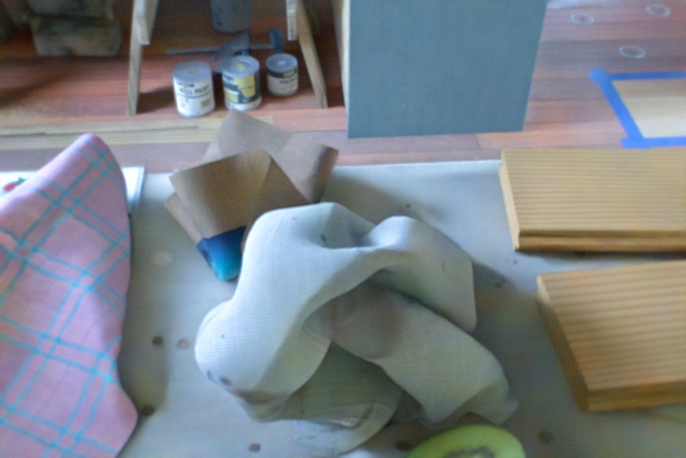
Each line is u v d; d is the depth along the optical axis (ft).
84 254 1.464
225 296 1.509
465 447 1.158
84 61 6.690
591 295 1.435
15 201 1.469
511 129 5.983
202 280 1.539
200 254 1.591
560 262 1.584
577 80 6.545
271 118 6.059
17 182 1.743
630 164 1.714
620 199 1.630
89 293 1.404
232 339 1.077
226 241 1.487
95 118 6.093
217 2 6.878
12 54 6.761
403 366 1.176
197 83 5.920
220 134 1.675
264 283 1.075
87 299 1.397
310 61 5.909
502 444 1.141
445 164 1.810
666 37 7.072
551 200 1.625
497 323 1.467
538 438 1.290
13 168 5.641
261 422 1.185
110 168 1.623
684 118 6.163
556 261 1.585
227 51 6.682
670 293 1.441
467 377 1.232
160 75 6.543
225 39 6.976
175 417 1.313
